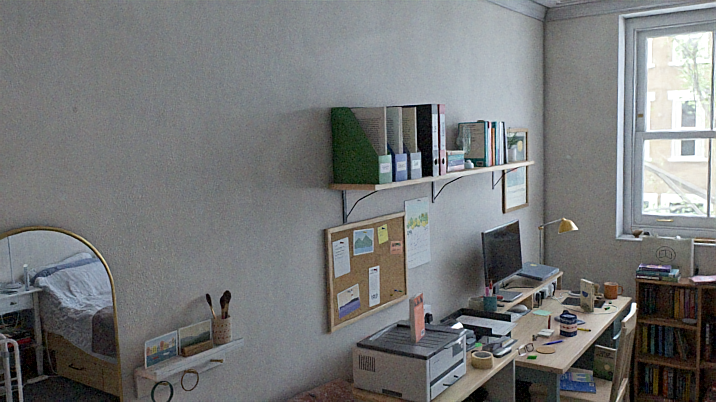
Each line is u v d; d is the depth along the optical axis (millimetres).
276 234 2234
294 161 2300
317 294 2437
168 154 1841
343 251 2544
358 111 2451
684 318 3941
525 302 3777
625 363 3298
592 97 4282
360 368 2509
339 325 2532
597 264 4382
